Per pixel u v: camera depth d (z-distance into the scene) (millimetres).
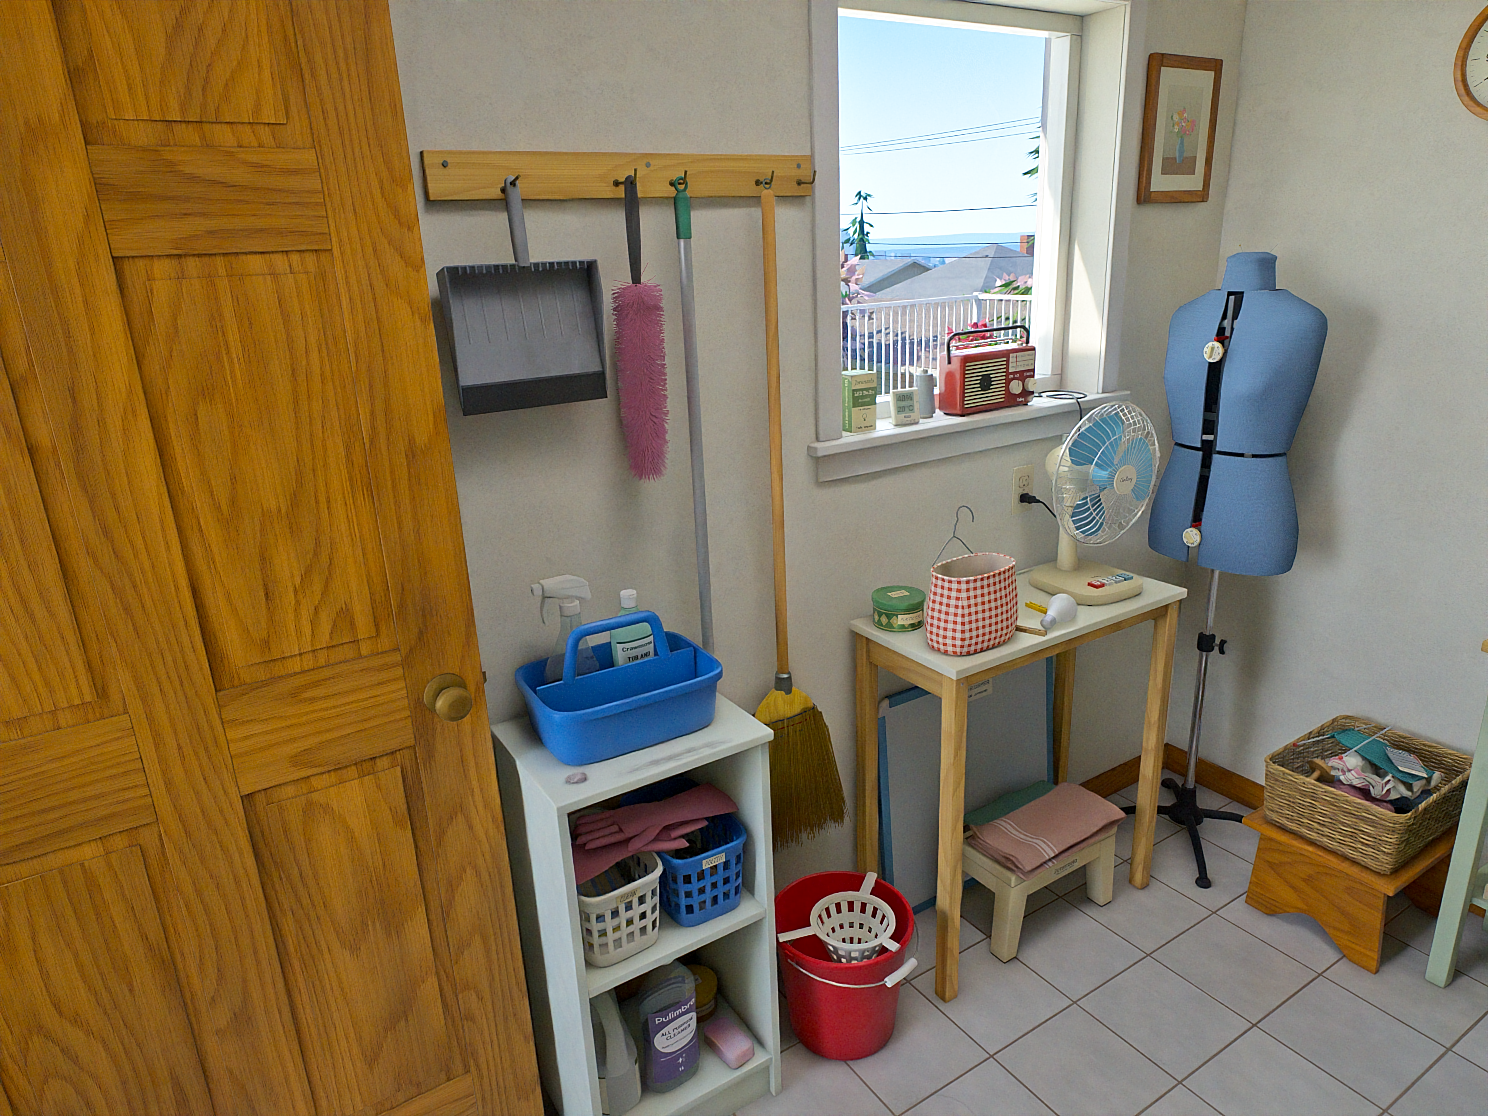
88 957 1279
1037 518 2346
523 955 1845
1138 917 2306
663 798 1911
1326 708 2481
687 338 1648
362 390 1290
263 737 1330
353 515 1324
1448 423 2118
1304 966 2131
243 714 1309
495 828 1562
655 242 1634
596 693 1616
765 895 1719
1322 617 2442
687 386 1678
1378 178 2137
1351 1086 1831
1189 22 2208
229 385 1204
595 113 1526
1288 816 2177
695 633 1878
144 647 1224
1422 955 2148
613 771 1509
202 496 1218
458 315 1449
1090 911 2333
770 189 1707
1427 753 2238
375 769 1433
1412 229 2101
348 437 1298
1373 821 2013
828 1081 1892
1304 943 2200
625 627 1665
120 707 1229
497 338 1481
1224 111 2351
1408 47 2040
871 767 2157
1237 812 2702
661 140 1596
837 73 1727
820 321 1839
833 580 2038
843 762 2188
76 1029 1293
